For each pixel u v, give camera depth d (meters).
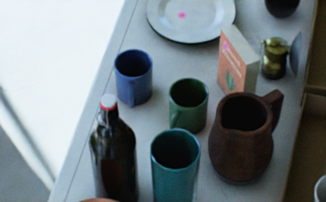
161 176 1.447
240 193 1.620
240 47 1.625
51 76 2.767
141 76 1.682
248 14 1.922
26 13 2.952
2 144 2.595
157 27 1.866
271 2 1.857
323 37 1.869
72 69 2.786
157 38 1.877
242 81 1.647
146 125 1.725
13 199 2.468
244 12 1.926
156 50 1.854
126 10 1.932
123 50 1.855
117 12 2.950
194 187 1.499
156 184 1.485
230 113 1.597
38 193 2.482
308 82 1.786
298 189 1.617
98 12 2.951
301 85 1.789
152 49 1.856
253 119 1.614
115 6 2.969
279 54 1.733
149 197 1.616
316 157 1.664
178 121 1.674
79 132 1.715
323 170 1.644
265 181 1.637
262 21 1.908
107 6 2.969
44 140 2.604
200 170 1.654
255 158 1.548
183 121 1.666
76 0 2.990
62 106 2.688
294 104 1.757
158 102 1.762
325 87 1.777
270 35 1.881
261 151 1.544
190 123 1.669
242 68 1.622
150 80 1.718
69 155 1.679
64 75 2.770
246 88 1.660
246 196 1.616
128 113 1.745
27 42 2.864
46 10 2.960
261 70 1.805
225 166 1.568
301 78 1.801
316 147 1.679
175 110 1.651
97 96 1.773
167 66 1.825
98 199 1.527
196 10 1.913
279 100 1.570
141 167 1.660
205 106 1.652
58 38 2.874
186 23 1.887
